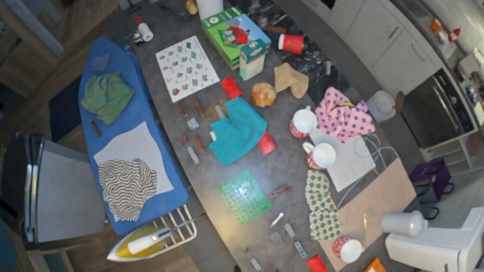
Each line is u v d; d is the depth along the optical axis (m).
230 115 0.756
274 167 0.704
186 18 0.891
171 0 0.985
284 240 0.628
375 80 1.846
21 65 1.413
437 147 1.335
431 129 1.312
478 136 1.005
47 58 1.757
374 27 1.439
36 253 0.678
